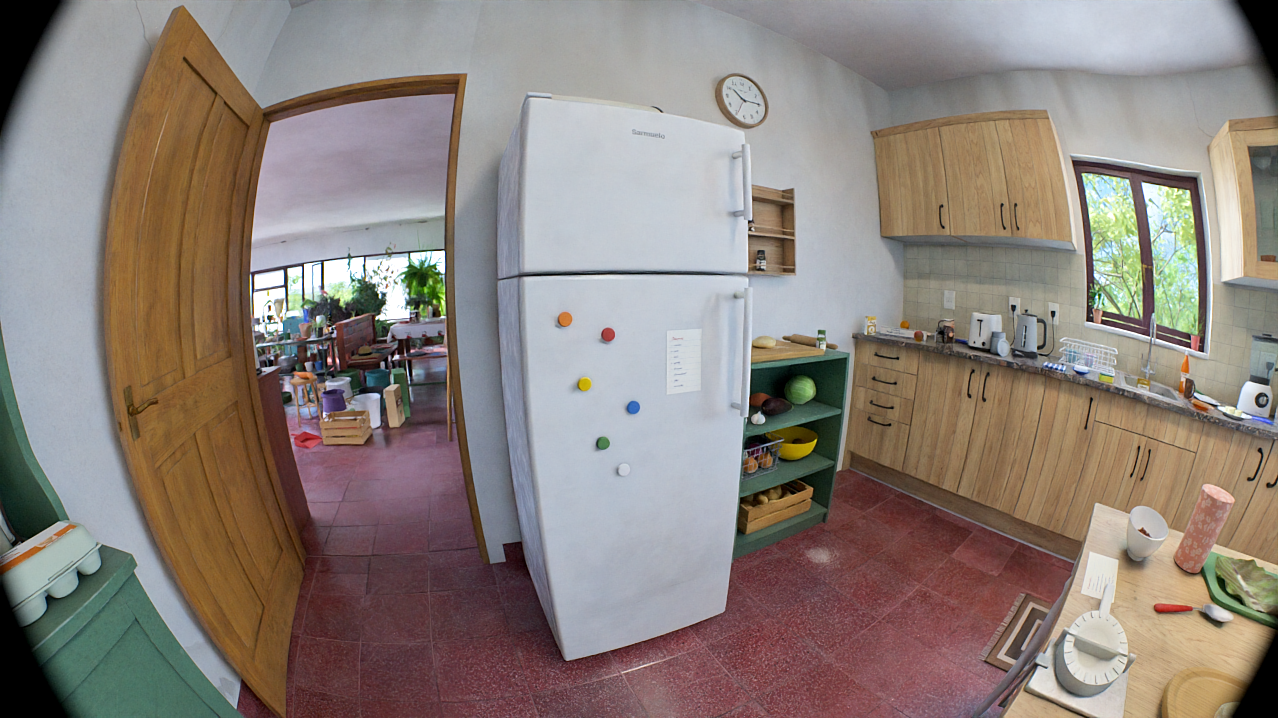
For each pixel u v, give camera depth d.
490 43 1.281
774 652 1.120
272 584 0.845
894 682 0.840
